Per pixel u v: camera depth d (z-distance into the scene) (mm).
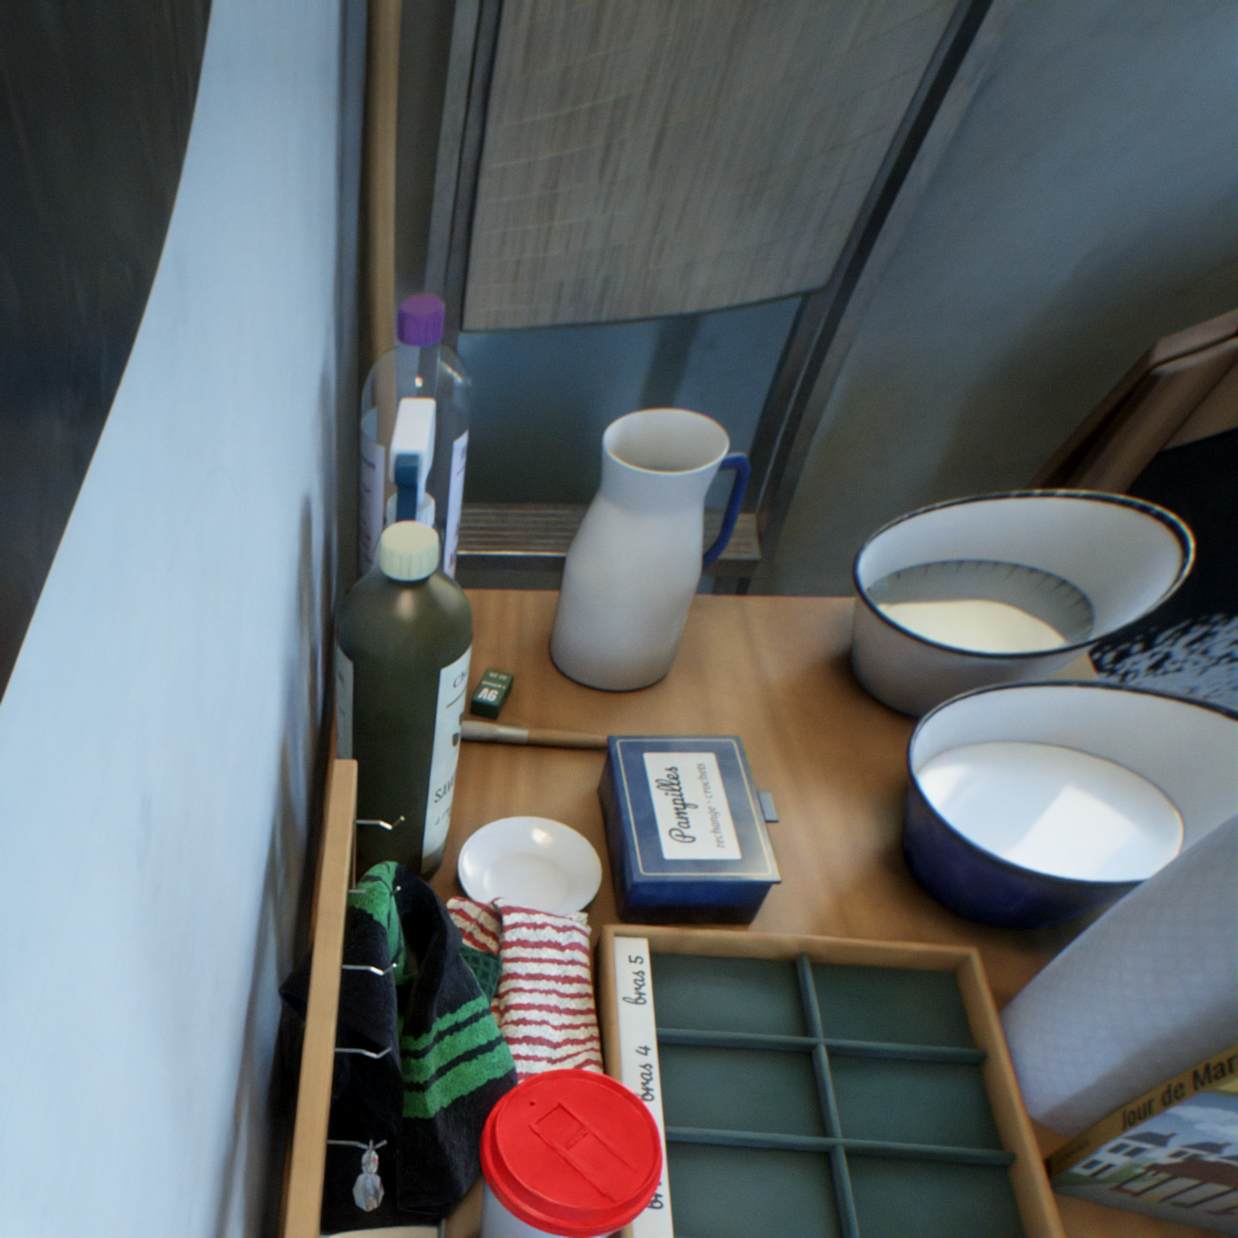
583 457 1224
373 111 721
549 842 766
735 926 732
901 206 905
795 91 870
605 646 829
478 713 858
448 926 568
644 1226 591
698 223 906
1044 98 1027
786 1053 663
